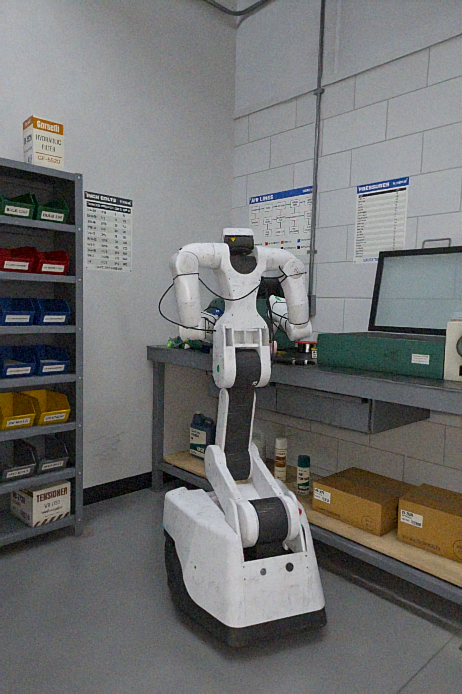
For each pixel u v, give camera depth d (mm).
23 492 2422
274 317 2371
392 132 2593
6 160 2143
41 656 1677
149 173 2999
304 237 3027
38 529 2369
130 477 3073
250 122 3316
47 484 2456
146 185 2991
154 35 2953
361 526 2206
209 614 1731
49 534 2522
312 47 2935
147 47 2927
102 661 1657
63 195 2516
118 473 3018
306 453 3085
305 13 2963
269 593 1711
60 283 2579
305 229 3020
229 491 1877
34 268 2338
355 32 2729
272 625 1697
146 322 3067
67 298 2535
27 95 2494
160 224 3080
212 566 1753
